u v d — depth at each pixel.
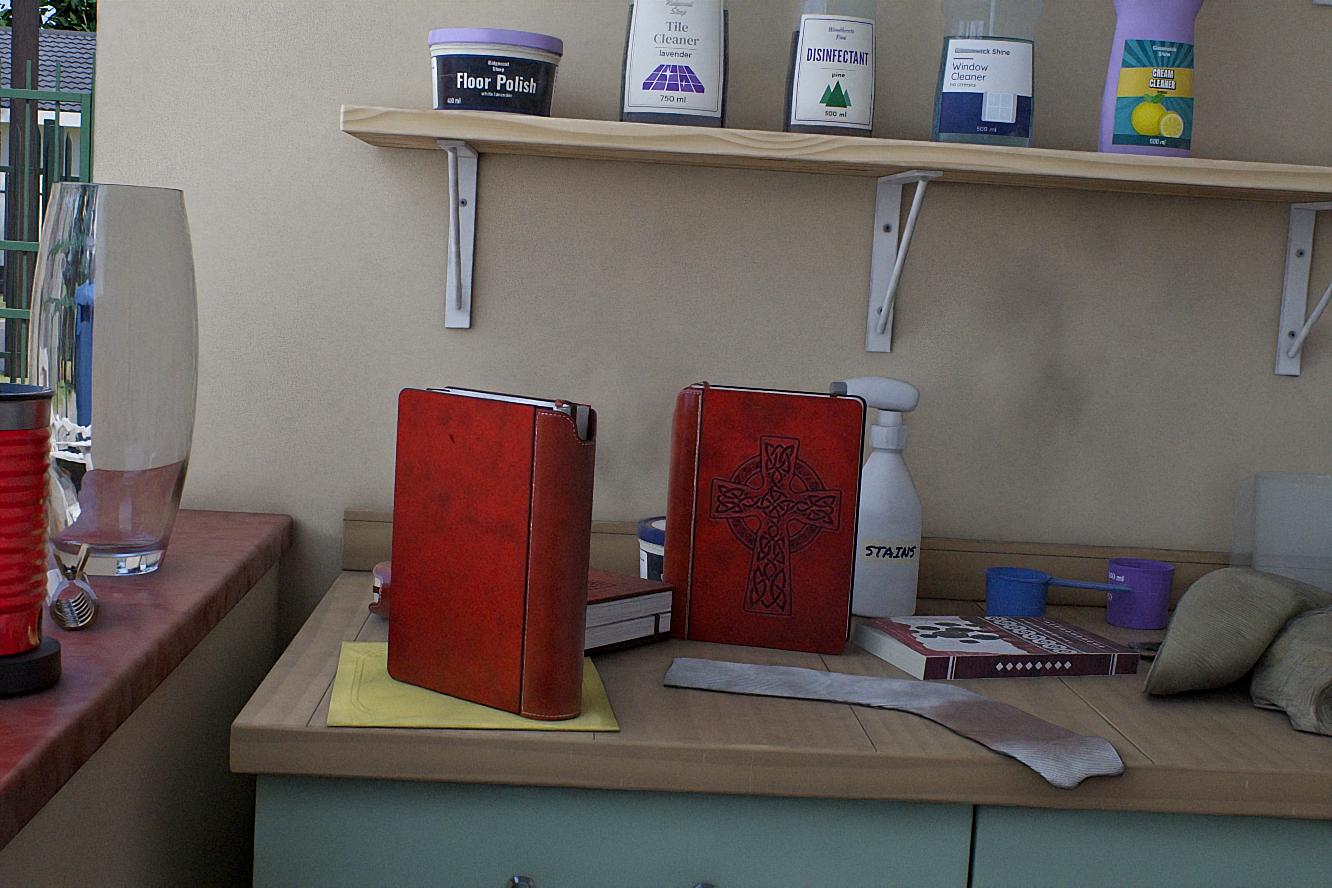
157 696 1.191
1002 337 1.691
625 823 1.189
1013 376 1.696
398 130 1.425
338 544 1.682
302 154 1.639
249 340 1.656
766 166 1.581
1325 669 1.286
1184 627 1.328
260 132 1.634
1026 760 1.147
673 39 1.501
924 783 1.160
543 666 1.166
